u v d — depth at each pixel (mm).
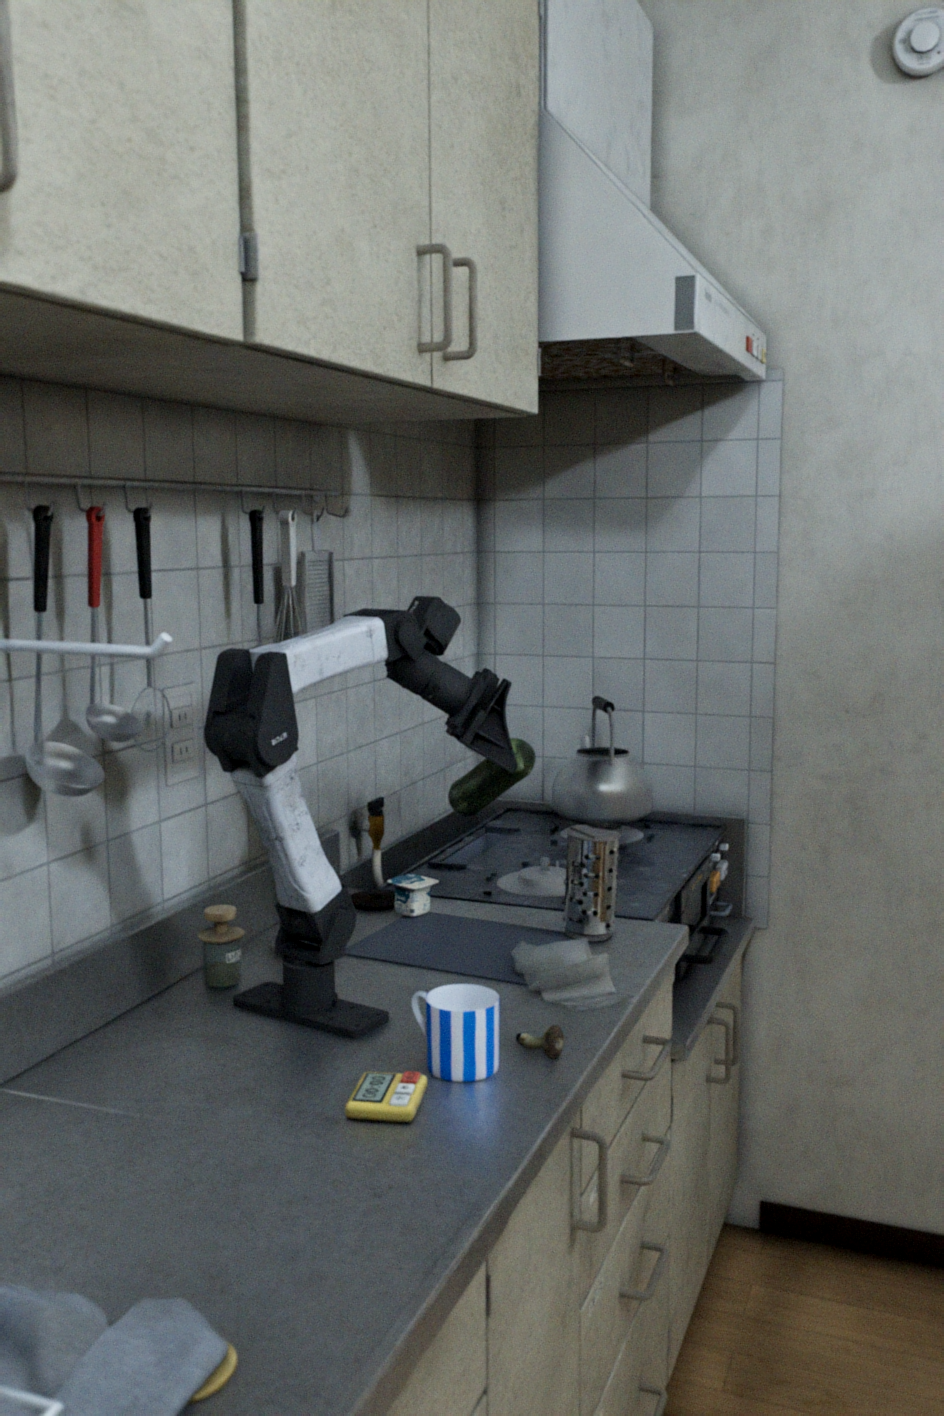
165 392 1515
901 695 2391
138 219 978
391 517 2252
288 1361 910
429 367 1484
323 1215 1100
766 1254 2544
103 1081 1368
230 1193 1137
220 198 1082
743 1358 2231
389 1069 1392
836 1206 2568
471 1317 1130
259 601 1729
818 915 2502
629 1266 1714
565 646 2613
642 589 2539
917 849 2418
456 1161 1191
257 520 1715
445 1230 1076
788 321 2376
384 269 1360
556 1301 1388
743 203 2377
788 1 2305
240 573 1790
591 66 2006
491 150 1639
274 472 1866
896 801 2420
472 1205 1114
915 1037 2466
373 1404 886
